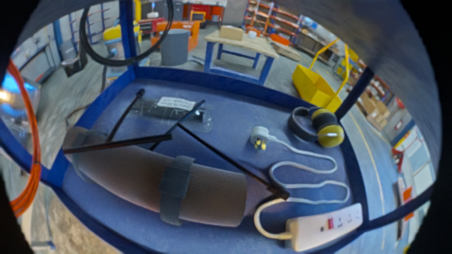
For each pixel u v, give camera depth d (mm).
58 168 114
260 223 177
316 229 136
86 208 120
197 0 3342
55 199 214
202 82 377
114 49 617
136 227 139
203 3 3356
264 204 194
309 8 105
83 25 114
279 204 202
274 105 391
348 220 137
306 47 4482
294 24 3569
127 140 123
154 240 134
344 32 105
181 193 111
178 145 249
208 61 870
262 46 821
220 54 1341
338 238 140
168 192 109
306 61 2859
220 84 375
